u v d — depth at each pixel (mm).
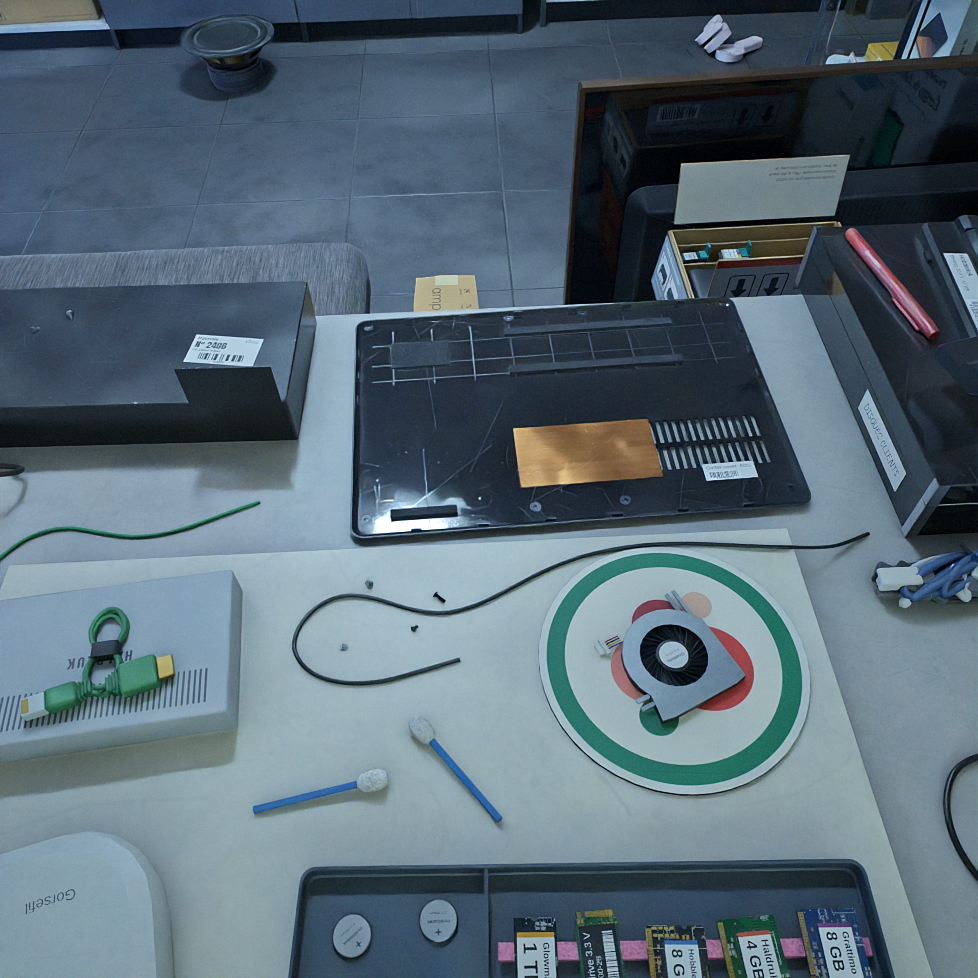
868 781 480
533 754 493
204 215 2409
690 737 495
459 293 1501
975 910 454
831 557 595
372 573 573
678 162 1587
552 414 680
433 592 563
